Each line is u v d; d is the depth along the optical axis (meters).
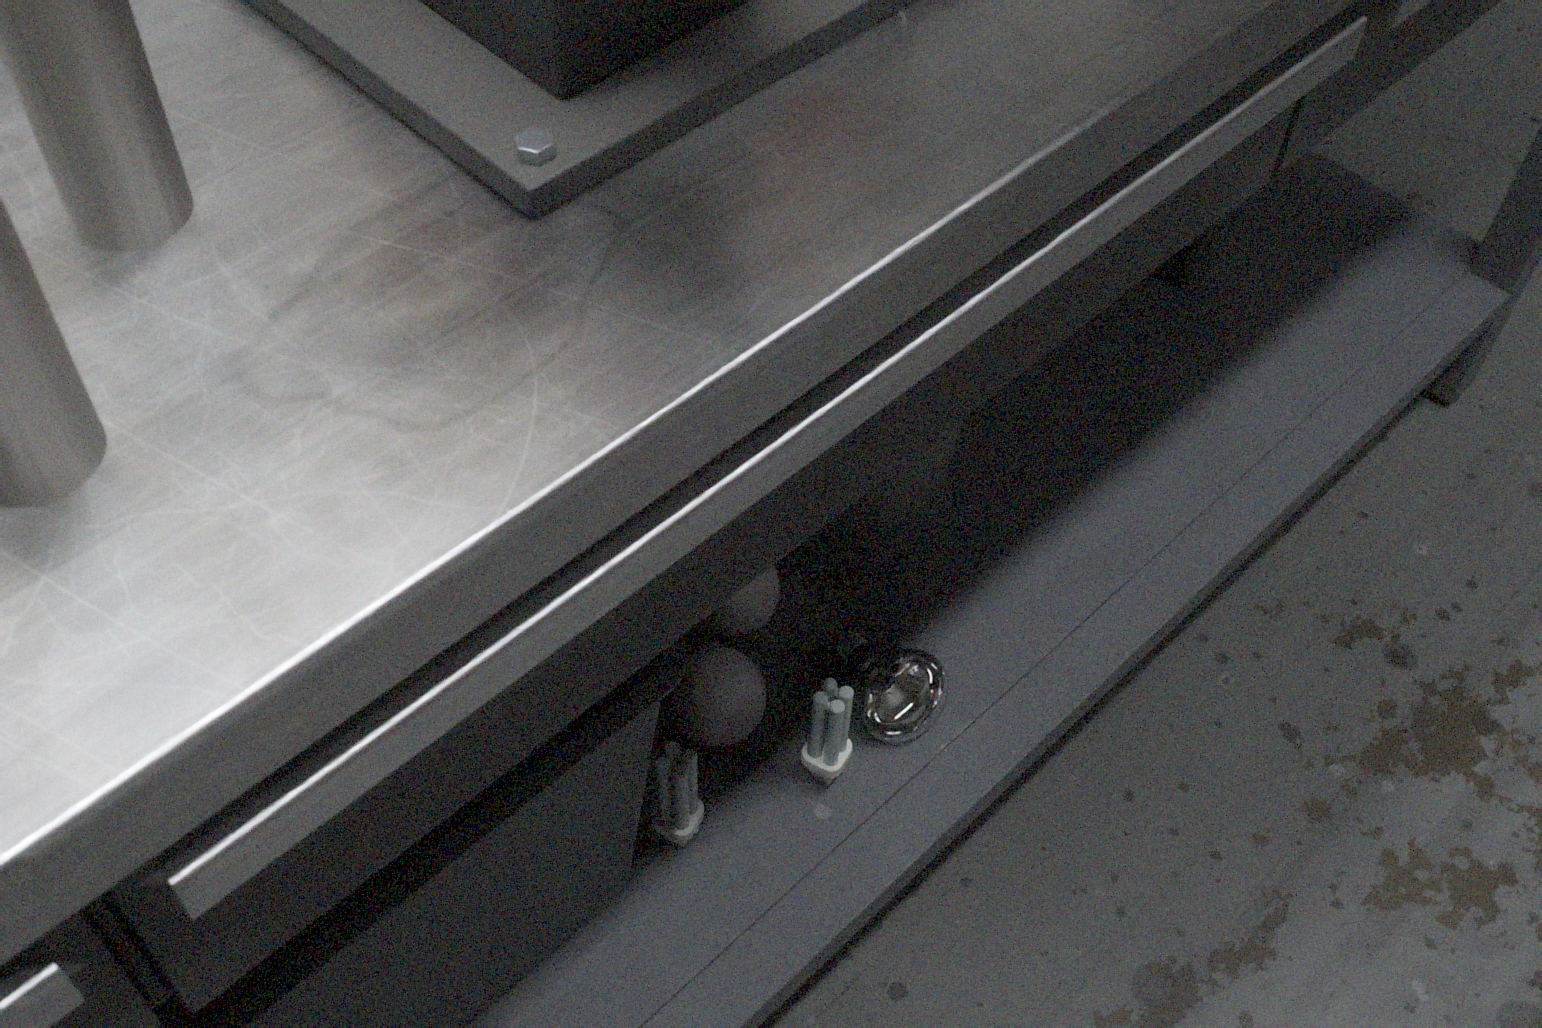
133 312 0.520
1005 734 1.265
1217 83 0.665
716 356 0.515
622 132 0.565
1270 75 0.730
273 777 0.485
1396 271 1.630
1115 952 1.342
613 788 1.004
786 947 1.146
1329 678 1.525
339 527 0.466
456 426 0.493
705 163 0.577
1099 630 1.332
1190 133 0.701
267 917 0.560
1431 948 1.353
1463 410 1.757
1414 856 1.408
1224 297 1.597
